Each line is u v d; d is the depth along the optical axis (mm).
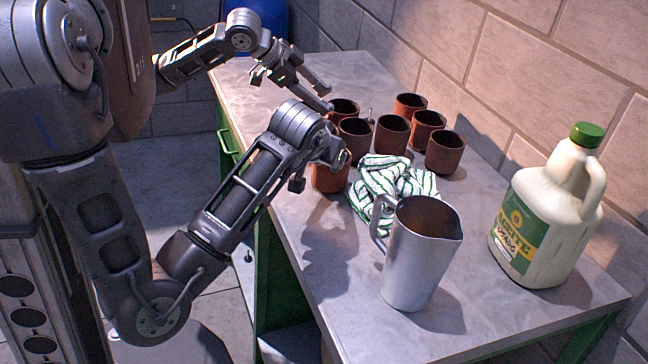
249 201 658
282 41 1032
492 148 1149
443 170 1094
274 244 1324
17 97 446
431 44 1313
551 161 787
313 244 885
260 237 1266
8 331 922
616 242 882
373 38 1609
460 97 1231
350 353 713
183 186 2350
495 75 1102
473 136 1207
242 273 1718
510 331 776
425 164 1122
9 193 753
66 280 930
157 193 2288
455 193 1058
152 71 761
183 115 2647
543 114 991
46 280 856
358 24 1695
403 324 764
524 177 823
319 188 999
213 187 2368
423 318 778
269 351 1482
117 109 631
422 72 1372
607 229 895
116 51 603
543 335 831
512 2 1025
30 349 962
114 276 555
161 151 2562
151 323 597
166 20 2260
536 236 793
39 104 451
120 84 626
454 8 1203
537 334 809
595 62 868
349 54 1625
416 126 1146
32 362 988
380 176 982
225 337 1709
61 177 488
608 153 868
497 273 876
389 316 774
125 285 567
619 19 814
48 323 925
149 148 2572
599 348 952
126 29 616
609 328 924
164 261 630
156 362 1329
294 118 665
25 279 847
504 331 775
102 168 511
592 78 876
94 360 1117
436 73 1311
